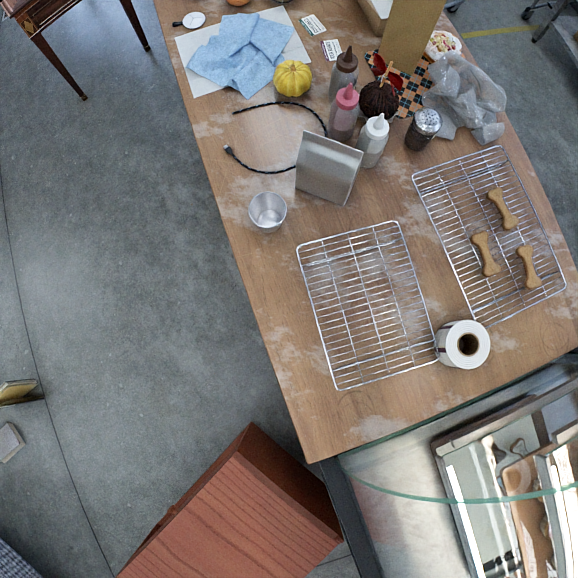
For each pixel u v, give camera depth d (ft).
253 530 3.406
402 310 2.706
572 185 5.921
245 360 5.579
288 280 2.736
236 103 2.915
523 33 6.347
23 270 5.763
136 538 5.229
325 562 5.186
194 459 5.397
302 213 2.797
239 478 3.473
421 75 2.939
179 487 5.342
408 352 2.669
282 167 2.843
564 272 2.737
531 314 2.697
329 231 2.779
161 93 6.141
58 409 5.482
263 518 3.422
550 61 6.265
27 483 5.319
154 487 5.339
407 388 2.637
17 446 5.322
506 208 2.660
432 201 2.807
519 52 6.276
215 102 2.918
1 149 6.057
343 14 3.034
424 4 2.287
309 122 2.890
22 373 5.551
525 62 6.246
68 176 5.962
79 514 5.267
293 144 2.867
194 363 5.575
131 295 5.704
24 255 5.795
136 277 5.739
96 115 6.104
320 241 2.770
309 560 3.363
